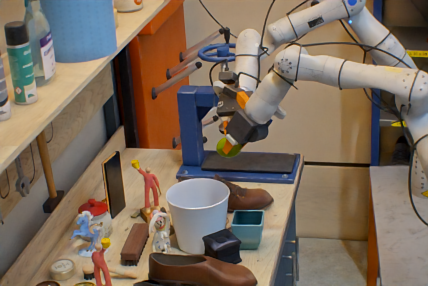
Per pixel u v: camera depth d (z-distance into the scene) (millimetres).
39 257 2256
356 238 3972
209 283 2106
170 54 3277
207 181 2345
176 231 2278
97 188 2686
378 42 2366
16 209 2230
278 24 2326
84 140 2714
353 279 3679
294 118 3777
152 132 3070
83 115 2564
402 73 1882
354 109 3694
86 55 2083
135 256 2222
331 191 3894
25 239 2292
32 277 2213
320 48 3609
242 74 2260
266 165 2695
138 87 2944
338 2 2304
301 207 3966
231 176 2665
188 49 3409
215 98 2628
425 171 1807
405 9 3452
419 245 2278
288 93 3732
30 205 2318
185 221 2223
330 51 3604
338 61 1952
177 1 3145
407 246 2278
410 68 1965
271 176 2646
